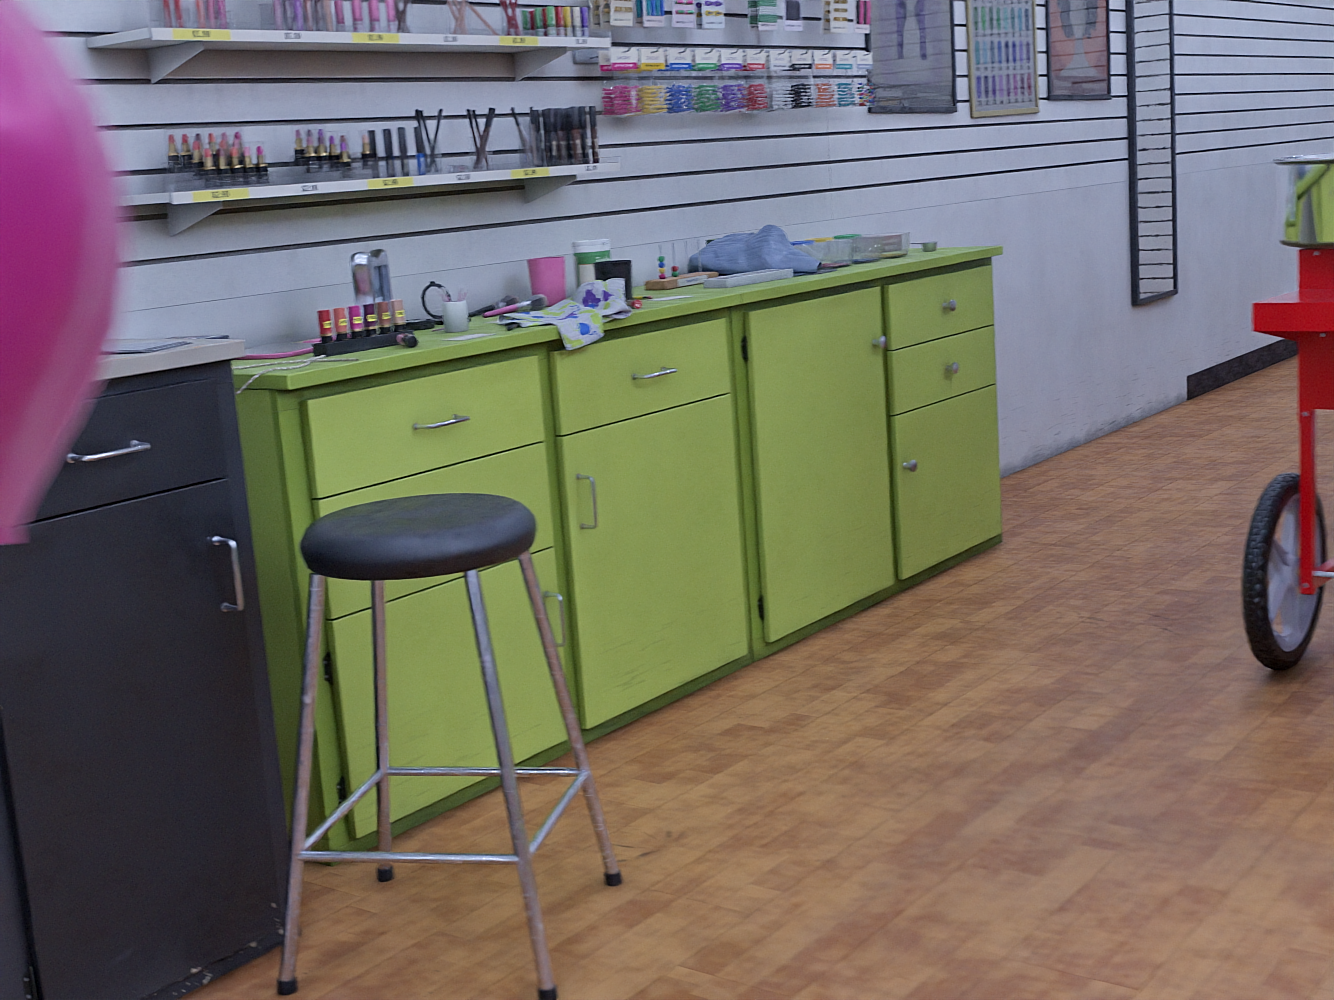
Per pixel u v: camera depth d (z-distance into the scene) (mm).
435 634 2953
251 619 2458
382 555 2256
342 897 2693
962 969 2309
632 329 3376
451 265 3544
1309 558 3406
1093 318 6188
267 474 2721
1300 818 2726
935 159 5176
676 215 4152
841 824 2839
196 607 2354
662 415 3437
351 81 3315
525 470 3115
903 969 2321
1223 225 7216
